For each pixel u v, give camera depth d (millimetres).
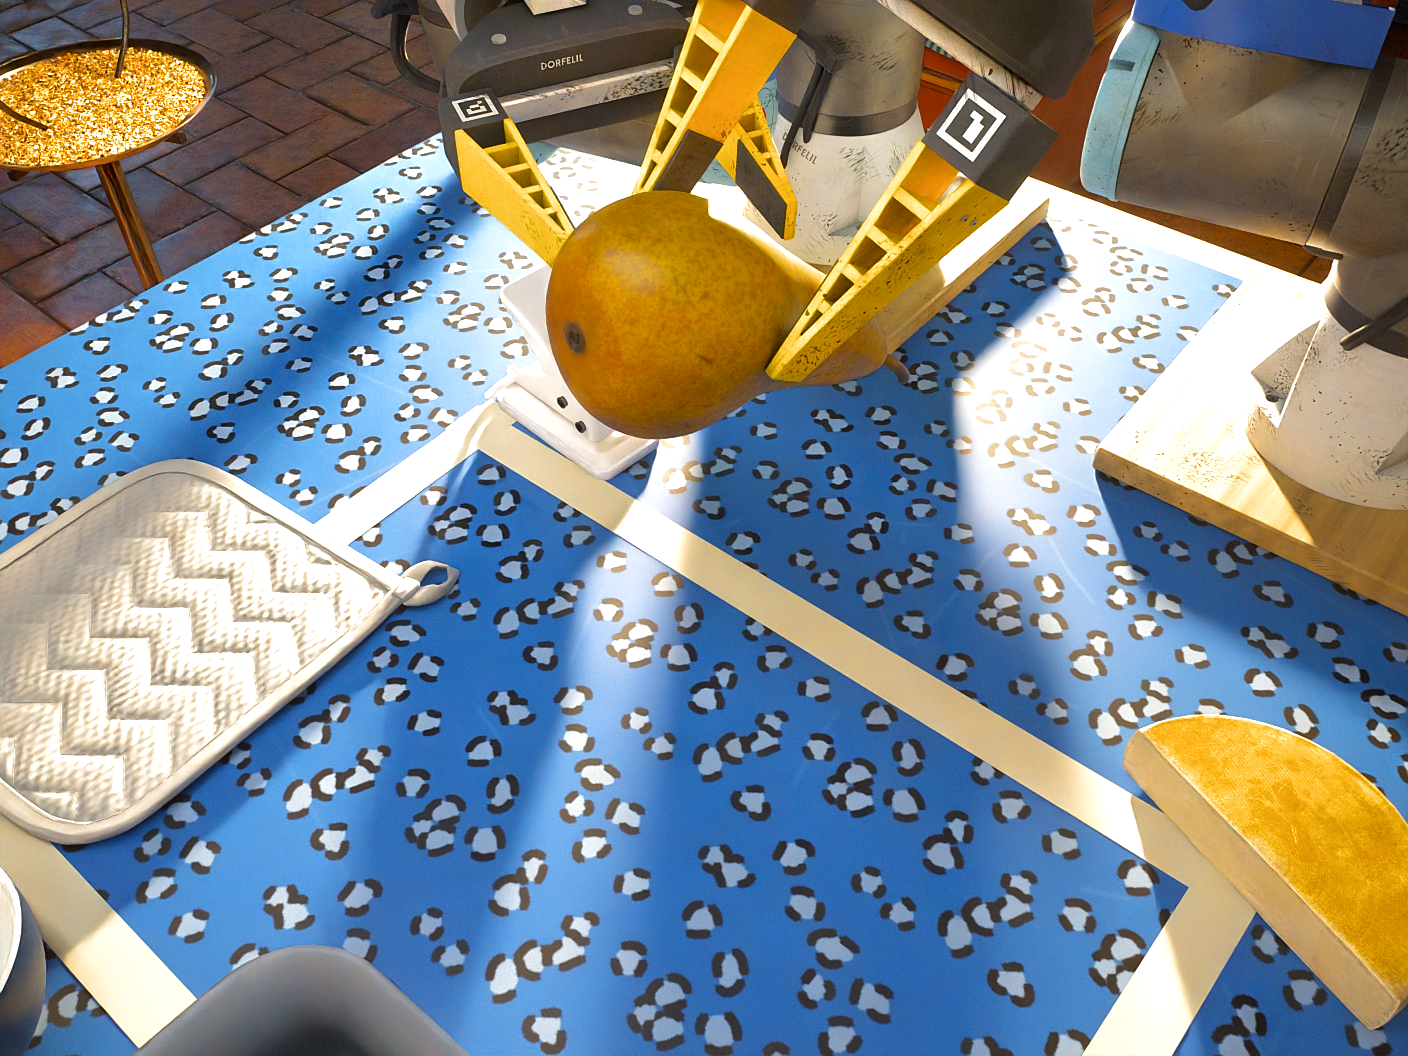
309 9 3177
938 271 800
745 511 678
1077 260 833
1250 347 742
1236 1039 480
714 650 613
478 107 472
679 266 356
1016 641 614
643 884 528
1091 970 499
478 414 736
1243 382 720
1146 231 860
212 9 3190
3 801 552
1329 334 632
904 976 499
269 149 2702
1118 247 843
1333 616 621
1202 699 588
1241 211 602
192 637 615
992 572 645
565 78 499
